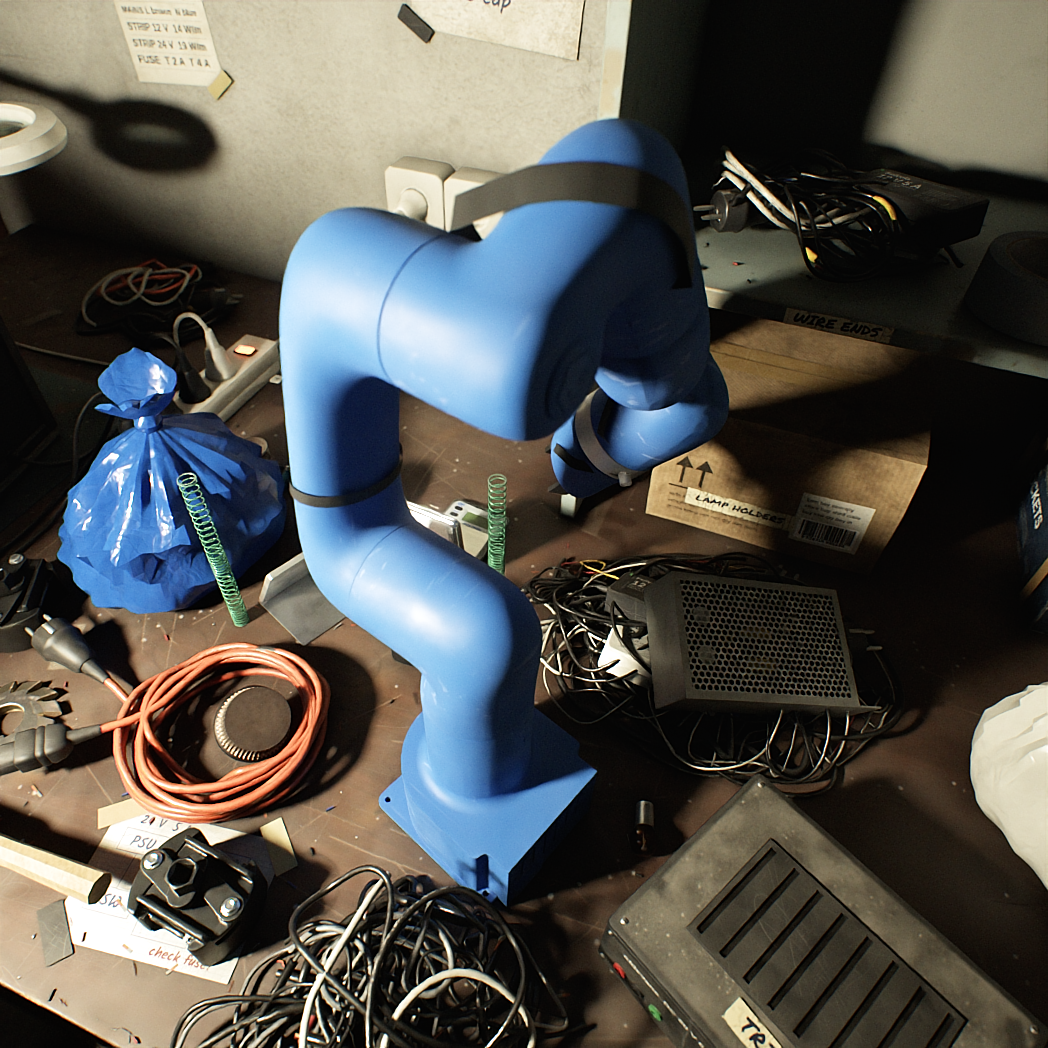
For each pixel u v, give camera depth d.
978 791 0.644
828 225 0.675
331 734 0.702
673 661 0.643
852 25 0.762
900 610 0.820
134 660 0.751
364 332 0.358
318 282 0.366
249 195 1.179
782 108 0.832
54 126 0.859
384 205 1.104
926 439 0.760
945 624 0.809
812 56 0.791
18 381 0.905
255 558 0.829
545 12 0.859
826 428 0.765
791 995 0.494
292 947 0.524
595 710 0.726
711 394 0.540
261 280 1.272
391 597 0.472
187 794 0.652
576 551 0.867
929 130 0.797
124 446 0.722
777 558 0.868
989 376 0.945
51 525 0.867
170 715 0.711
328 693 0.701
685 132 0.868
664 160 0.344
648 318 0.401
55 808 0.648
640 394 0.472
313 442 0.438
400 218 0.370
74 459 0.860
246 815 0.644
